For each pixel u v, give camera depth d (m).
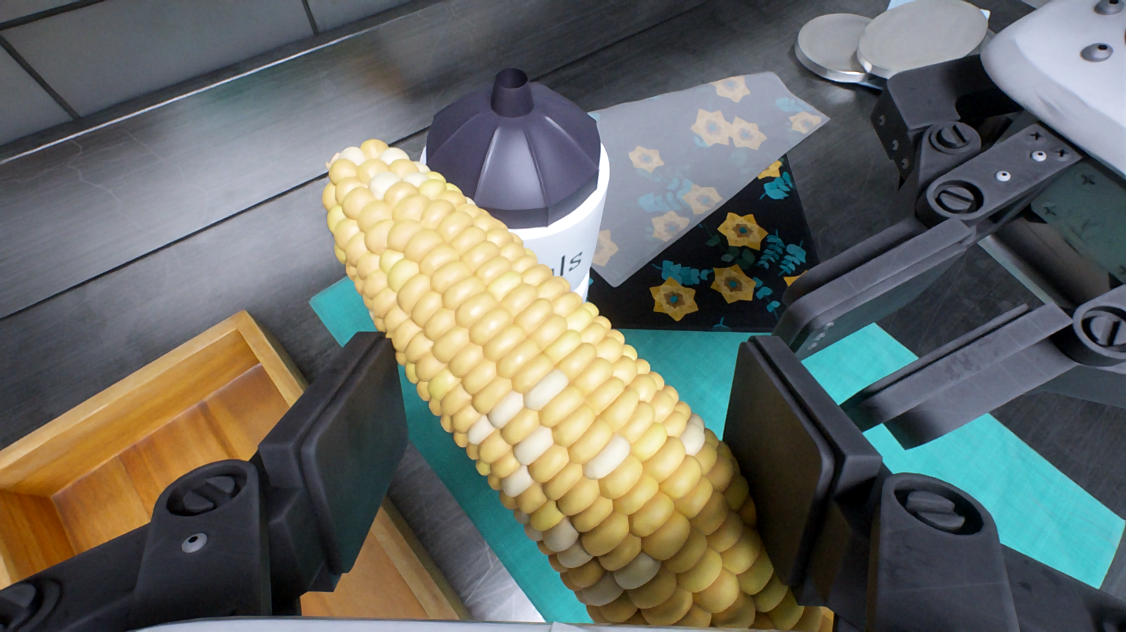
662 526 0.088
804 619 0.089
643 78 0.482
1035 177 0.105
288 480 0.073
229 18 0.298
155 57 0.290
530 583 0.269
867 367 0.342
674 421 0.097
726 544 0.089
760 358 0.095
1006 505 0.302
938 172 0.116
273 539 0.069
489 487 0.292
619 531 0.087
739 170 0.425
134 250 0.351
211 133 0.325
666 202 0.401
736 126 0.449
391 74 0.374
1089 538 0.294
